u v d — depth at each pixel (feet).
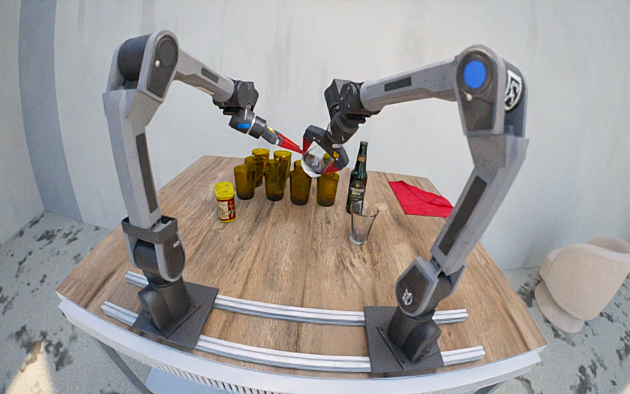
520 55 3.481
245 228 2.254
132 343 1.045
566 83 3.530
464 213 0.813
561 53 3.268
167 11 3.375
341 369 1.141
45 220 5.016
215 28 3.586
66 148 4.485
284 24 3.591
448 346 1.281
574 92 3.575
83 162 4.664
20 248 3.594
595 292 2.757
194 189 2.822
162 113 4.217
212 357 1.121
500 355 1.159
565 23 2.937
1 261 2.825
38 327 2.288
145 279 1.426
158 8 3.328
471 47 0.633
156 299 1.053
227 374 1.060
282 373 1.113
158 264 0.984
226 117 4.272
